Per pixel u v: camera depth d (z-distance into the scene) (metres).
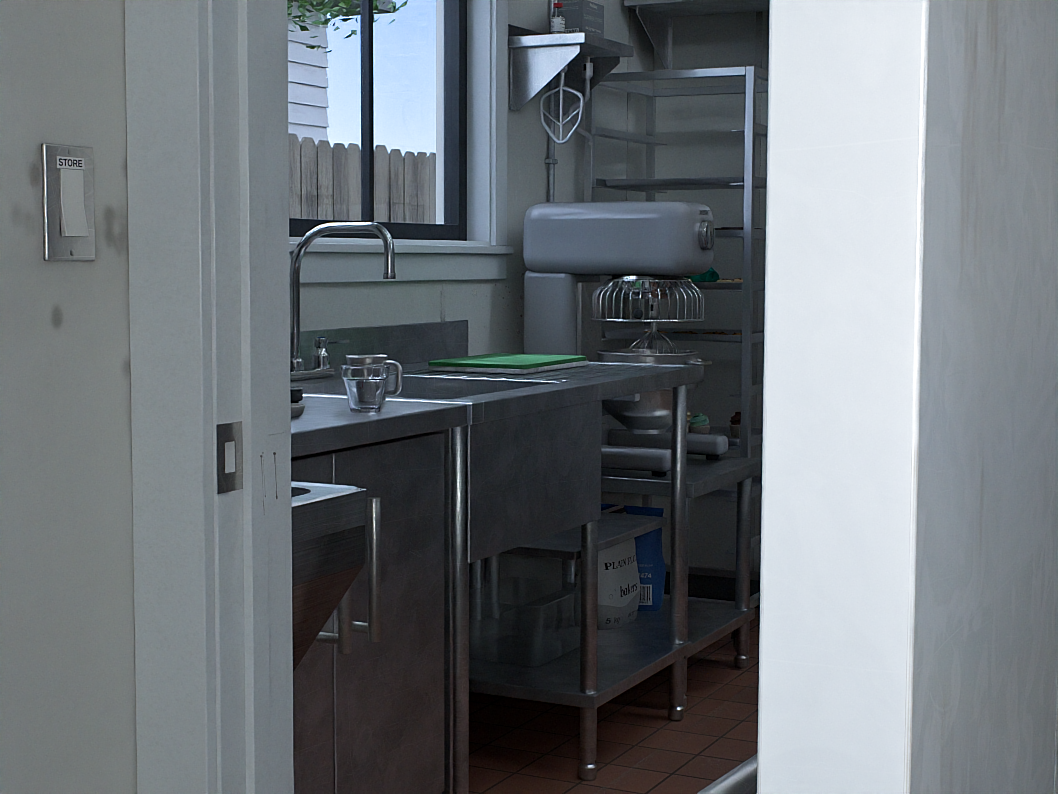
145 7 1.661
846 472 0.407
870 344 0.402
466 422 3.000
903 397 0.399
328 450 2.599
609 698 3.693
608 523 4.001
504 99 4.525
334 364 3.815
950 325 0.426
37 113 1.573
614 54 4.692
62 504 1.626
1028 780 0.564
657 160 5.526
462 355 4.363
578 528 3.925
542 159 4.787
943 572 0.430
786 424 0.413
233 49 1.680
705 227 4.347
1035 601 0.562
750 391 4.786
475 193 4.522
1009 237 0.493
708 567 5.397
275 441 1.774
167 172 1.664
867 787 0.411
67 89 1.609
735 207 5.413
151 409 1.695
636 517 4.095
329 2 9.084
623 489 4.233
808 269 0.408
